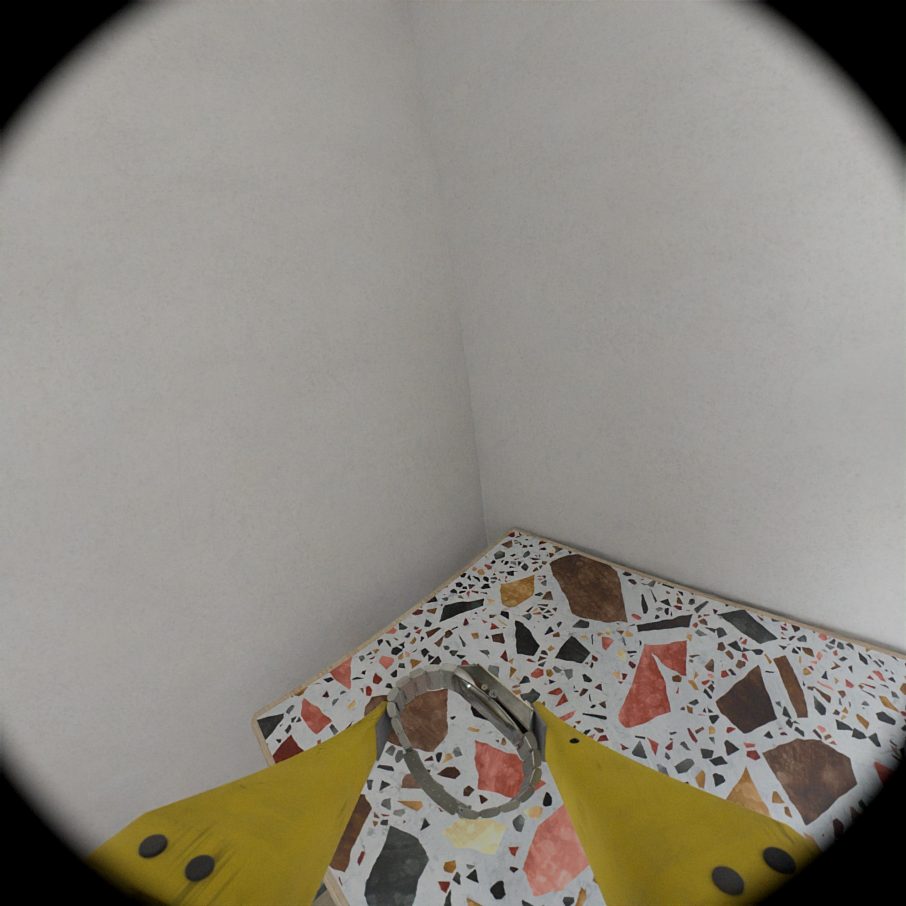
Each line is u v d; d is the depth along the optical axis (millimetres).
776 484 290
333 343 432
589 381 457
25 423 173
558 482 569
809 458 249
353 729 79
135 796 238
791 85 122
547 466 575
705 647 306
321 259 388
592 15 191
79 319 198
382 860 160
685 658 303
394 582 594
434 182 483
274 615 425
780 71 121
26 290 152
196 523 333
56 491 203
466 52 315
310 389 421
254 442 378
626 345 394
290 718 308
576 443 513
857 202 131
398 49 341
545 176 361
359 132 360
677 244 288
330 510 476
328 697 342
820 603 258
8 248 130
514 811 195
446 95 383
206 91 203
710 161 213
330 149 341
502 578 530
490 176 418
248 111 246
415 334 530
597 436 480
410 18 327
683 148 225
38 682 174
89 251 186
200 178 243
